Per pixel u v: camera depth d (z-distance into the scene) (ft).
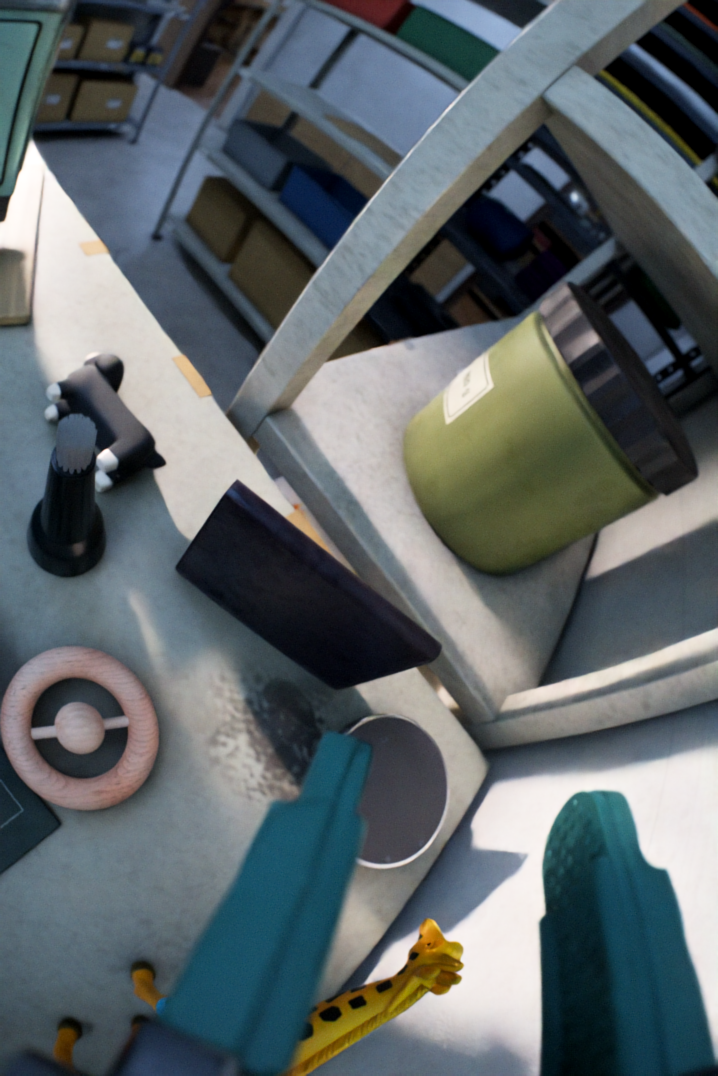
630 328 6.330
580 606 1.765
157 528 0.959
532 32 0.403
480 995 0.539
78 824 0.615
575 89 0.440
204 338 5.102
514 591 1.532
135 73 5.364
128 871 0.621
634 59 1.618
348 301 0.910
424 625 1.234
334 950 0.728
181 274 5.363
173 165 6.562
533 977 0.516
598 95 0.426
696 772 0.683
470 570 1.439
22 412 0.862
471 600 1.382
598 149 0.509
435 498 1.355
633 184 0.512
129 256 4.979
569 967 0.170
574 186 5.703
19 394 0.871
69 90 4.298
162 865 0.661
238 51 14.473
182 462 1.062
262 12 12.494
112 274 1.169
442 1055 0.435
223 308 5.514
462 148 0.607
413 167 0.676
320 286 0.929
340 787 0.246
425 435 1.386
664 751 0.808
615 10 0.298
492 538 1.314
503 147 0.606
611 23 0.320
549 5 1.646
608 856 0.204
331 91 6.811
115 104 5.198
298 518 1.186
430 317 4.440
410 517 1.381
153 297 4.920
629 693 0.907
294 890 0.171
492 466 1.192
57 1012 0.387
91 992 0.449
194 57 8.017
